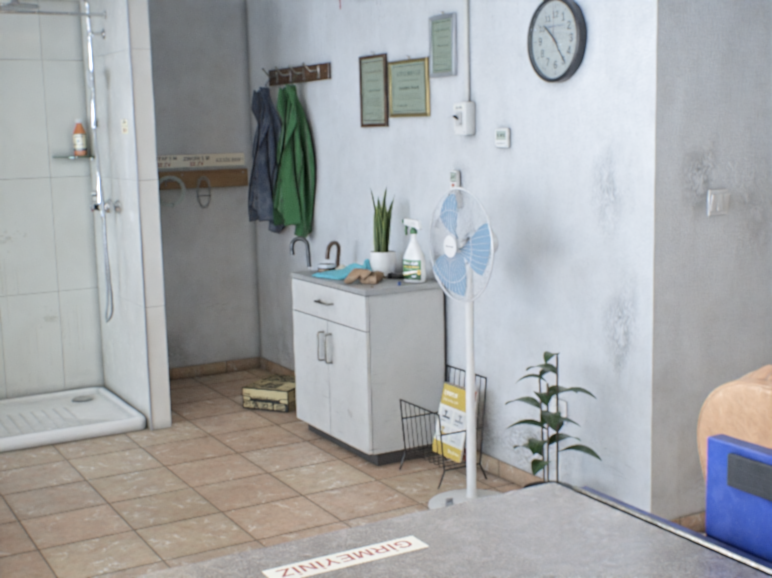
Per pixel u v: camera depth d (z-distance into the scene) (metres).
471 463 4.054
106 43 5.304
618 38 3.601
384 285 4.586
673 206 3.571
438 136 4.614
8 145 5.572
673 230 3.583
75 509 4.177
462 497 4.089
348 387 4.674
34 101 5.610
